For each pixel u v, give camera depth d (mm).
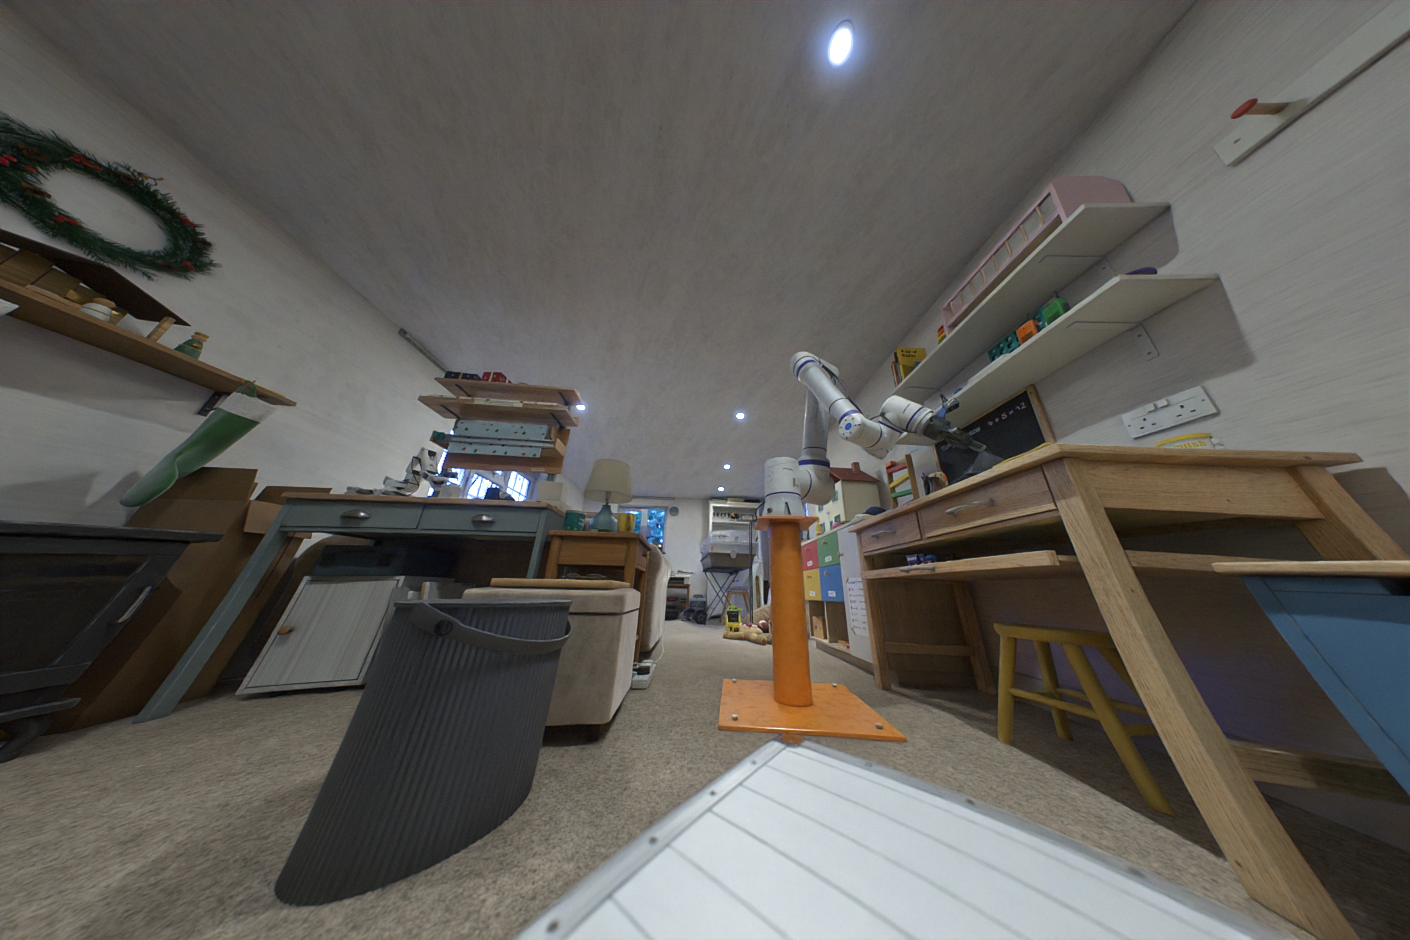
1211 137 999
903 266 1722
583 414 3219
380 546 1421
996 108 1217
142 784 777
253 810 642
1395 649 500
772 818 256
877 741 877
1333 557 736
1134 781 733
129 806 708
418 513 1388
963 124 1247
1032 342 1123
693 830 241
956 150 1308
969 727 1014
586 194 1454
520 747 585
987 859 235
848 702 1142
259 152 1443
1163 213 1051
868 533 1511
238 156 1467
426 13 1086
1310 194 856
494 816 541
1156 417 1002
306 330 1768
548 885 446
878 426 1163
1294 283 849
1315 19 909
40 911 520
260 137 1401
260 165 1482
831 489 1480
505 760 561
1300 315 837
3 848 654
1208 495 744
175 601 1239
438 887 454
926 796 295
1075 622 1169
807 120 1226
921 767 760
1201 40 1060
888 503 2263
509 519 1407
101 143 1329
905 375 1829
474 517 1377
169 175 1434
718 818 254
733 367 2496
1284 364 844
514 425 1866
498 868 474
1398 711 501
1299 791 820
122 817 679
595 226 1572
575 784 651
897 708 1143
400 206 1553
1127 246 1113
